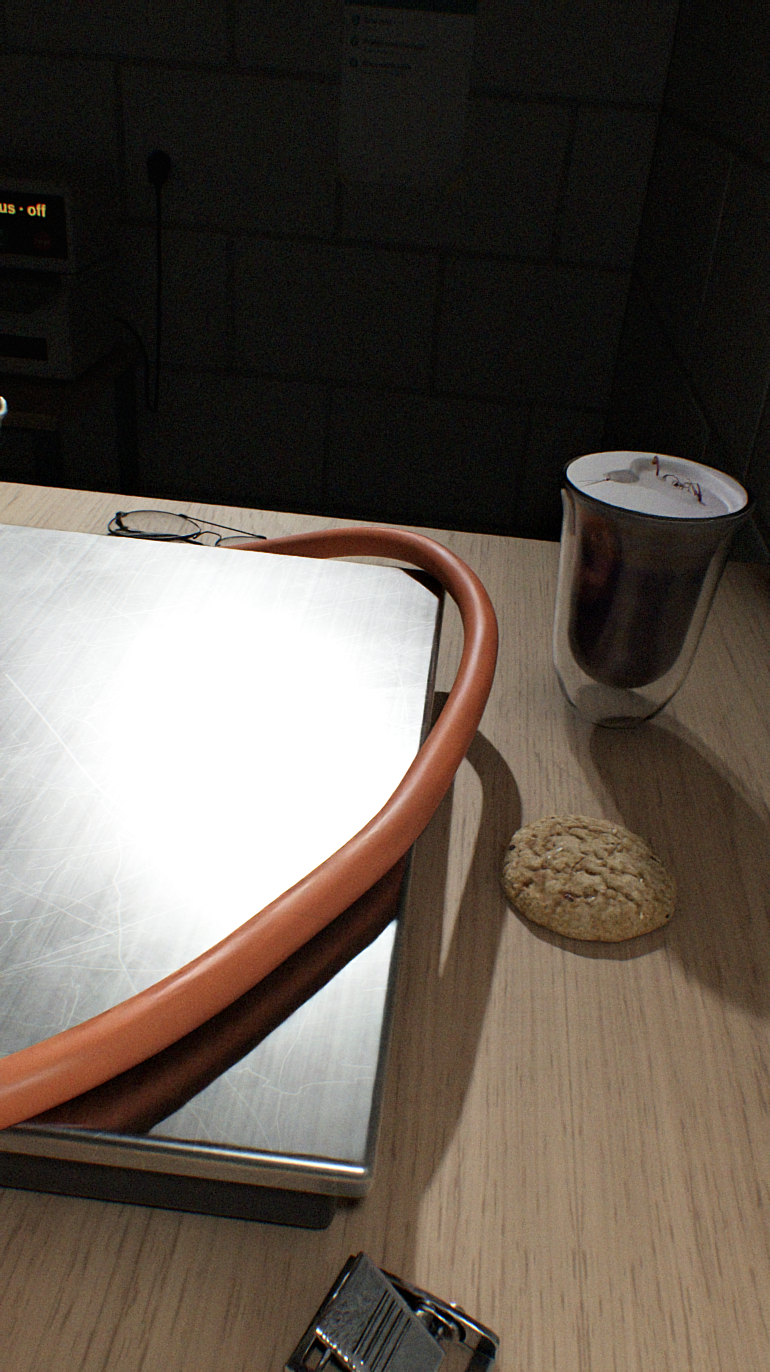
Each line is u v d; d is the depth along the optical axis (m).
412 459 2.136
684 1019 0.391
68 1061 0.279
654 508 0.480
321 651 0.499
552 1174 0.334
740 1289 0.308
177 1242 0.307
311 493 2.192
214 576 0.556
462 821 0.479
